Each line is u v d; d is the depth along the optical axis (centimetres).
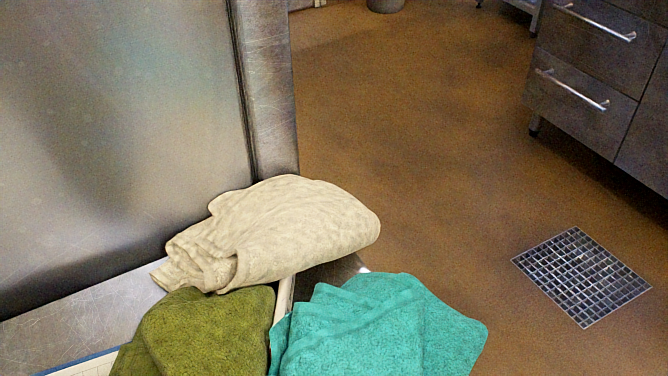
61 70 45.8
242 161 61.6
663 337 152.4
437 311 51.7
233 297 47.0
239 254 48.2
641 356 148.2
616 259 173.7
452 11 309.9
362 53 275.7
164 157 56.1
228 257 51.1
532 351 149.9
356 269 59.0
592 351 149.6
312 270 59.0
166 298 47.9
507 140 220.3
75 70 46.4
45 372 50.2
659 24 154.9
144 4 46.0
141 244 61.4
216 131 57.4
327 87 252.5
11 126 46.5
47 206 52.7
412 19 303.2
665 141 164.9
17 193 50.3
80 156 51.3
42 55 44.4
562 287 167.2
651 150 170.2
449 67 263.8
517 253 176.1
